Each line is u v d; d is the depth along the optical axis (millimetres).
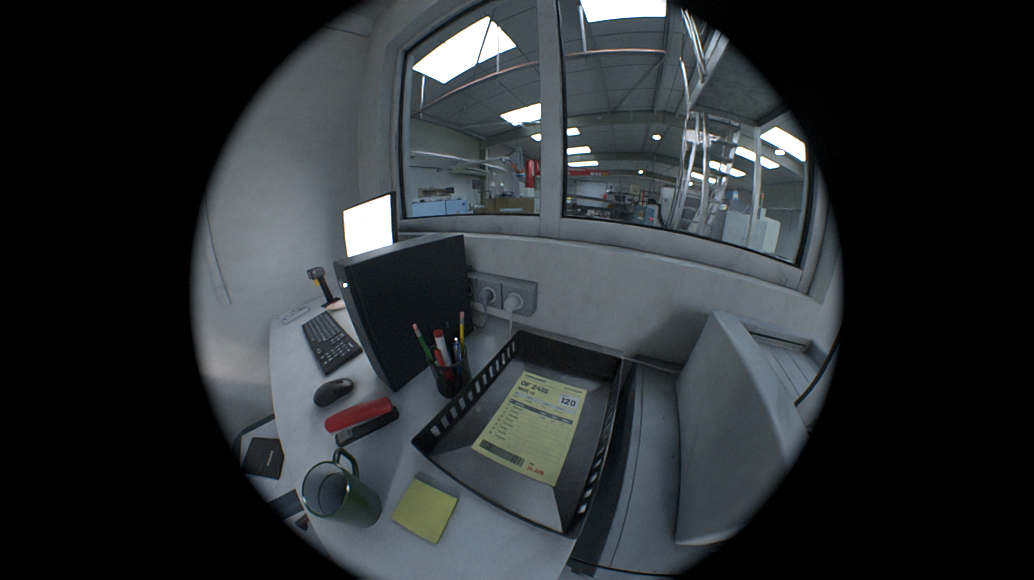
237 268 369
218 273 269
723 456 114
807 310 172
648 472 203
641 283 417
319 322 547
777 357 161
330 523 91
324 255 807
